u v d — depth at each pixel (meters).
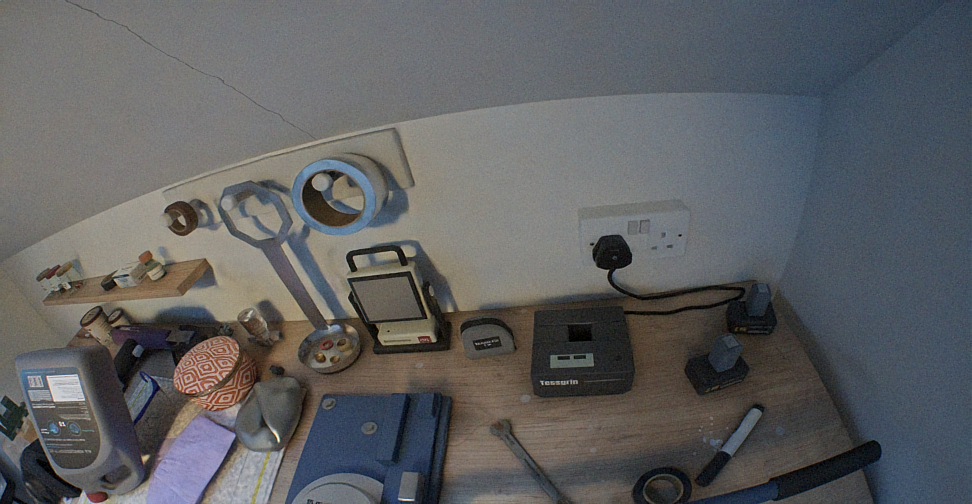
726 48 0.280
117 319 0.711
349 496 0.340
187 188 0.494
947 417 0.160
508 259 0.574
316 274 0.619
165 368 0.620
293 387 0.518
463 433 0.443
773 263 0.547
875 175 0.297
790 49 0.259
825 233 0.425
